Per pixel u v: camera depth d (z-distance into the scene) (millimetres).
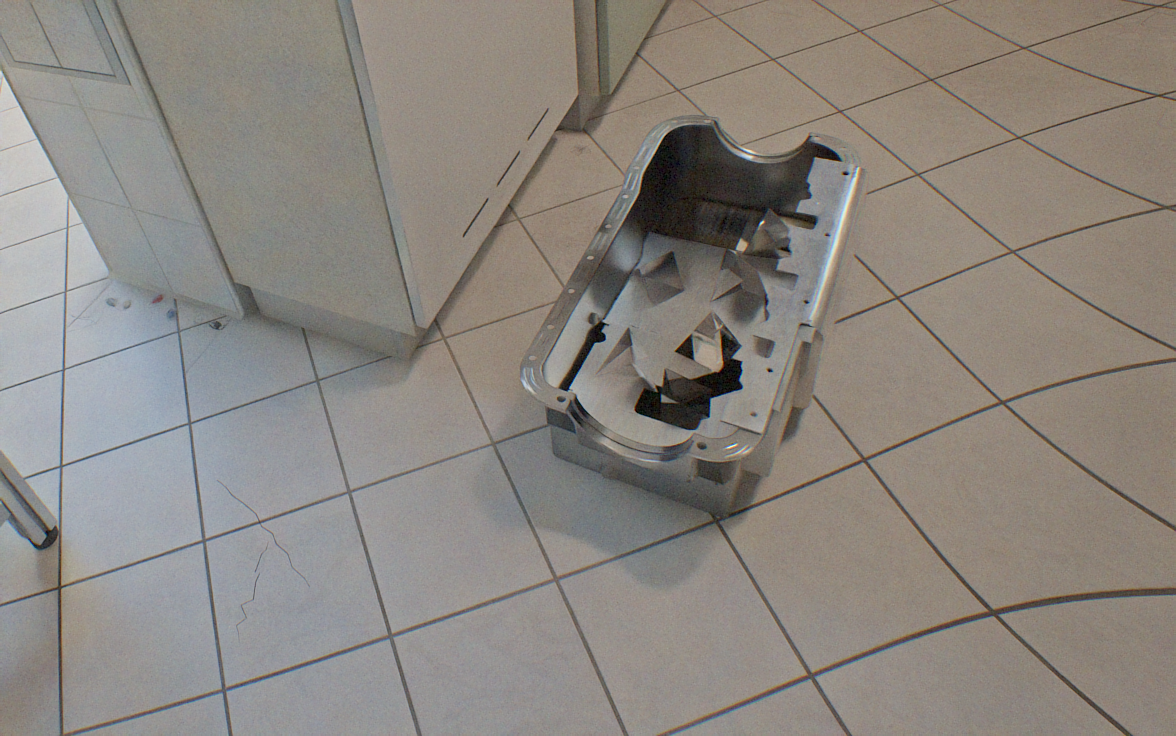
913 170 1359
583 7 1456
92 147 1371
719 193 1337
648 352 1120
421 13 1026
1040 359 1056
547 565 1029
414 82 1045
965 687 821
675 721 861
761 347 1092
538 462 1135
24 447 1367
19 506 1149
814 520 983
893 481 990
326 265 1244
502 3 1209
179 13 1056
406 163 1069
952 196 1295
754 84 1622
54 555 1202
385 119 1005
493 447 1169
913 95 1492
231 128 1151
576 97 1594
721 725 846
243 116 1121
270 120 1096
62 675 1062
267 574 1106
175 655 1051
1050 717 802
